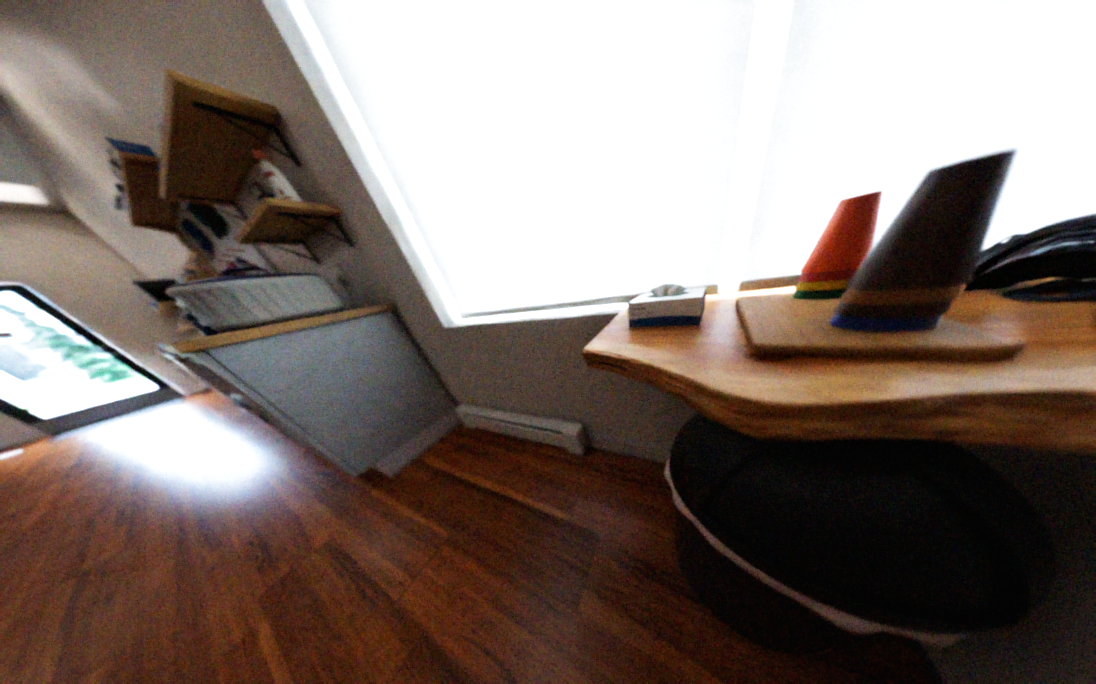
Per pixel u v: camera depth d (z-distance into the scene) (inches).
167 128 25.63
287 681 19.86
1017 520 7.30
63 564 35.98
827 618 9.60
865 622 8.90
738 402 7.68
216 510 41.16
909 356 7.64
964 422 6.27
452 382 47.48
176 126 25.33
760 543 10.12
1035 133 11.67
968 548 7.32
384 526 32.17
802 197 16.01
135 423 101.77
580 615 20.43
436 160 25.11
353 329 35.27
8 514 51.95
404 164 26.94
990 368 6.72
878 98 12.83
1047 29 10.30
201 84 22.03
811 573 9.12
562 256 25.52
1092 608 8.70
